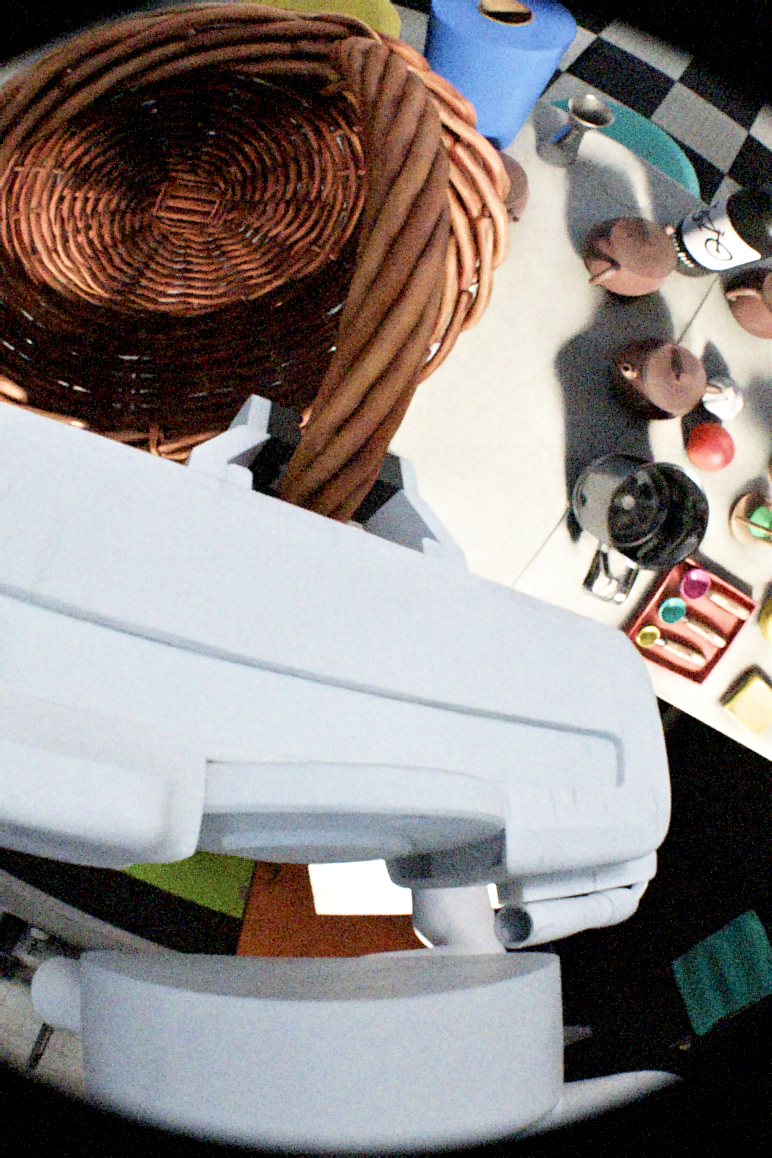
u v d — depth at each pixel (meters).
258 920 1.137
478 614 0.121
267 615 0.091
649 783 0.120
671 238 0.445
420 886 0.106
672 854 1.361
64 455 0.086
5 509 0.075
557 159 0.442
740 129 1.053
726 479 0.562
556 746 0.114
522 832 0.091
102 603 0.076
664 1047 0.816
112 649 0.076
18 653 0.067
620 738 0.125
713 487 0.565
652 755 0.128
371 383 0.118
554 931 0.095
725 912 1.033
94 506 0.084
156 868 1.141
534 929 0.093
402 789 0.069
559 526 0.587
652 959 1.117
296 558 0.102
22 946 1.006
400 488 0.150
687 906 1.164
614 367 0.503
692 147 1.112
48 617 0.073
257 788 0.067
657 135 0.622
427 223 0.105
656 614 0.611
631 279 0.441
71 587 0.075
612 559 0.596
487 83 0.300
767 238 0.314
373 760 0.088
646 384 0.462
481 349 0.532
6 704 0.059
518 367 0.536
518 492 0.576
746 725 0.642
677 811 1.466
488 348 0.531
